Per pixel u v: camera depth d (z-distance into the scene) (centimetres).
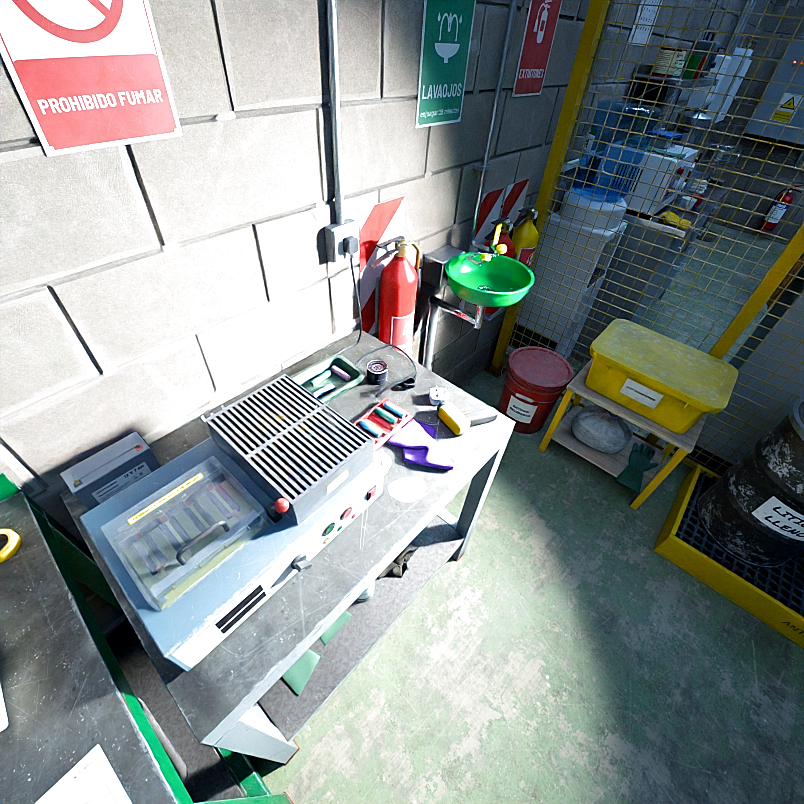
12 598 61.7
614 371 155.8
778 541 134.8
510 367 190.1
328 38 75.3
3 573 64.4
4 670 54.7
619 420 180.4
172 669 61.3
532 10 114.8
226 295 89.4
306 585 72.0
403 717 120.7
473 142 127.2
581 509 177.4
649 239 200.1
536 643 137.4
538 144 158.3
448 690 126.3
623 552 163.3
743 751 116.5
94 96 55.7
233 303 91.8
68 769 47.7
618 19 155.1
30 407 70.9
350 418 102.3
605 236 181.6
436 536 143.4
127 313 75.3
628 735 119.2
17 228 57.0
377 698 123.9
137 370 82.8
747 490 139.4
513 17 105.6
